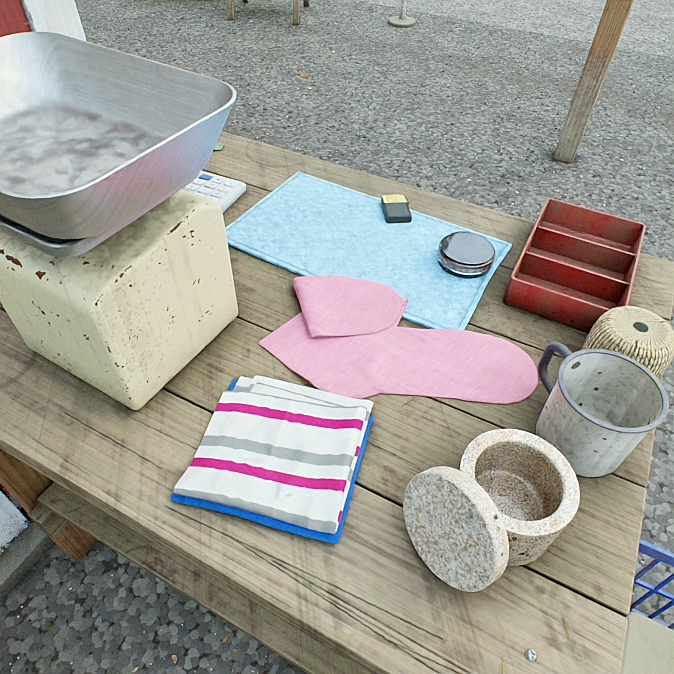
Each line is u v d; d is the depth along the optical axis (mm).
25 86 483
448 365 562
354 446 479
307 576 416
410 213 728
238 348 576
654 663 948
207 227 489
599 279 622
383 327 593
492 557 361
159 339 493
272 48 3361
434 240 707
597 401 512
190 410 520
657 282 665
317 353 570
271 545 432
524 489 456
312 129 2631
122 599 1146
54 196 301
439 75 3122
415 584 413
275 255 678
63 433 499
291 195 773
